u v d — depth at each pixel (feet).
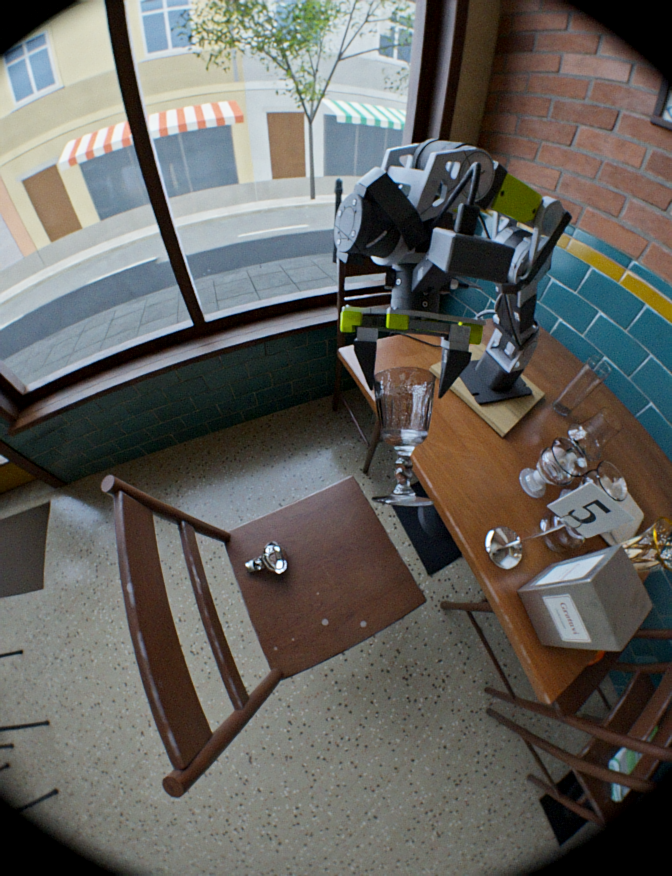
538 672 0.756
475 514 1.249
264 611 1.740
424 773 1.640
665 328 1.194
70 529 3.326
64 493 3.697
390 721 2.093
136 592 0.779
